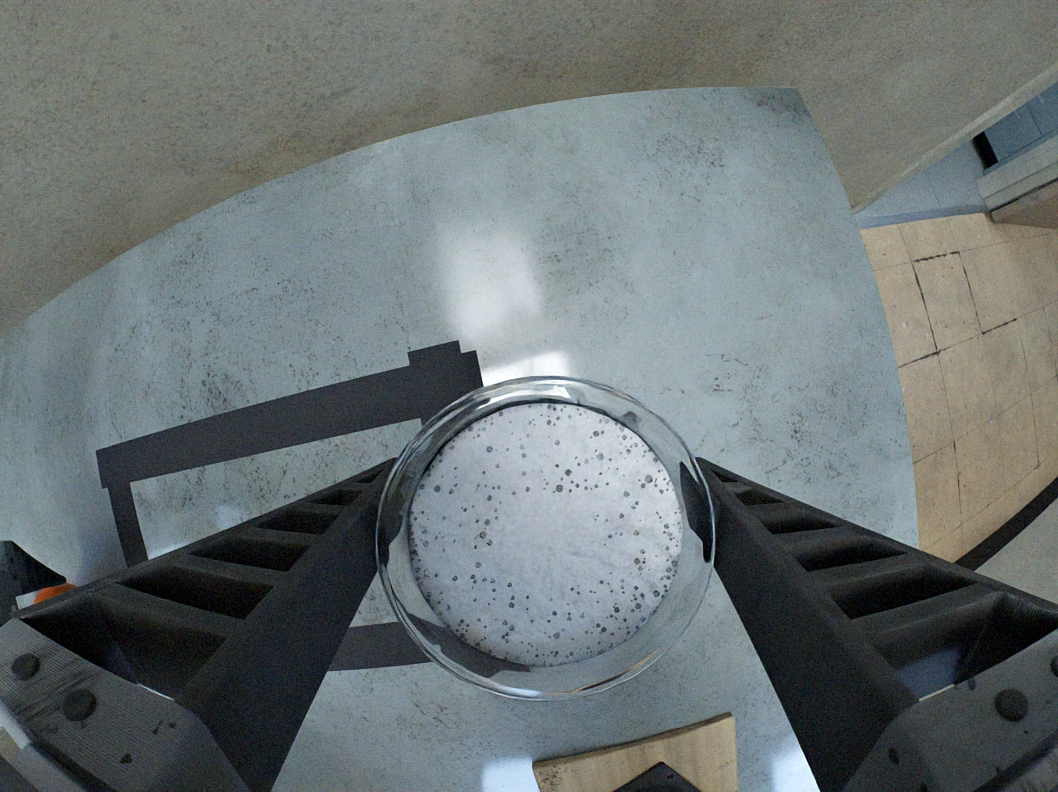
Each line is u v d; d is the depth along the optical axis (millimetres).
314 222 280
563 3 275
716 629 269
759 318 277
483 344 277
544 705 268
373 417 275
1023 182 935
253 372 277
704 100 283
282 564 65
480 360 276
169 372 277
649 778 252
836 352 276
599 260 279
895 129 545
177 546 272
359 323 278
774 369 276
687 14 300
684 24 314
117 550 272
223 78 240
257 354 277
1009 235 1165
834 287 278
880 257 1159
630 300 278
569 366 276
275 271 279
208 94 247
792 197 280
